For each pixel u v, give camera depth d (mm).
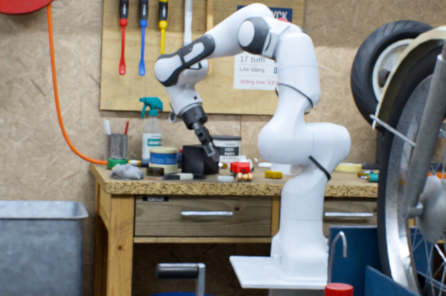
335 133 2501
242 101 3511
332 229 1863
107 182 2801
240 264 2592
